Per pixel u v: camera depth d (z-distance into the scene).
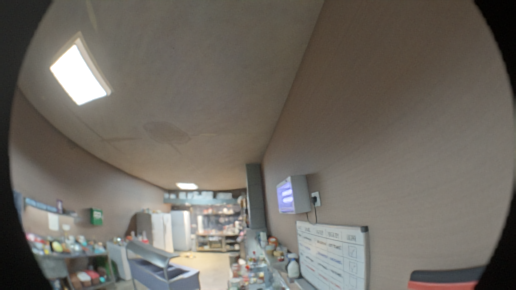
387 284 0.209
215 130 1.667
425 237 0.161
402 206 0.270
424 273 0.093
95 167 1.797
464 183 0.087
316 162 0.814
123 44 0.503
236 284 1.181
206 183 4.583
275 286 1.140
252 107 1.366
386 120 0.347
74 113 0.725
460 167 0.105
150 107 1.117
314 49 0.723
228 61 0.874
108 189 2.147
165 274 1.035
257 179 2.835
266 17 0.615
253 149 2.297
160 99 1.062
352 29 0.400
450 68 0.100
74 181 1.092
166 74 0.852
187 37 0.647
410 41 0.190
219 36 0.692
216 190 6.142
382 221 0.334
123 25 0.392
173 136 1.661
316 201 0.774
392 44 0.256
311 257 0.752
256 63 0.918
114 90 0.788
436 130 0.178
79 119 0.845
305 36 0.735
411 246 0.195
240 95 1.199
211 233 5.308
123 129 1.310
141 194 3.631
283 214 1.456
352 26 0.394
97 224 1.397
